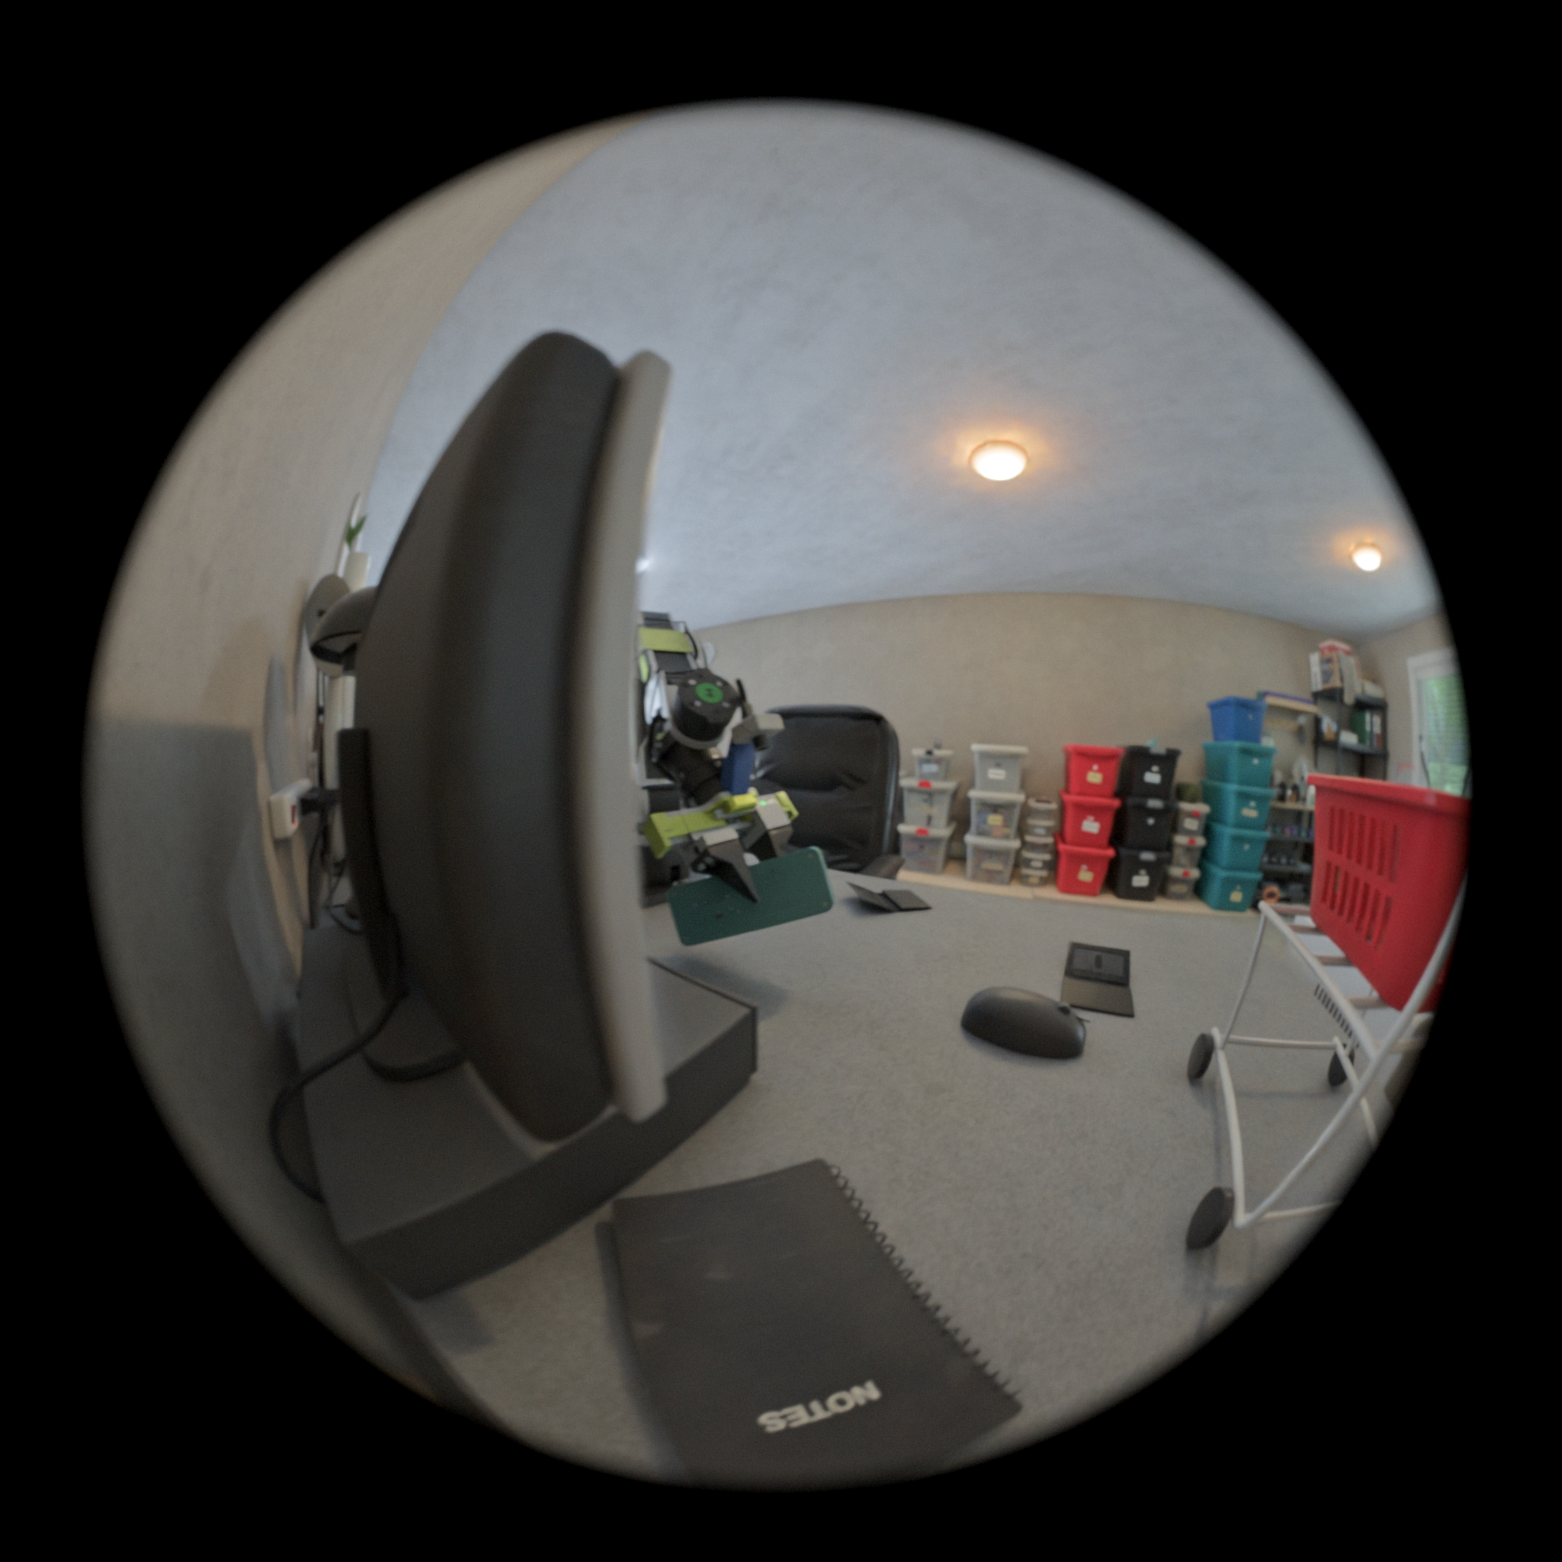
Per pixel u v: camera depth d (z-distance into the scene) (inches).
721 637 185.28
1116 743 104.65
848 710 48.11
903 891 23.86
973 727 131.24
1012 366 30.26
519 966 3.00
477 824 2.71
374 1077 4.20
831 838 46.73
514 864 2.98
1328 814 3.32
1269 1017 6.14
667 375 3.21
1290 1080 3.20
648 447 3.33
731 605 156.86
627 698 3.73
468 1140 3.91
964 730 133.06
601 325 26.57
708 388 43.13
